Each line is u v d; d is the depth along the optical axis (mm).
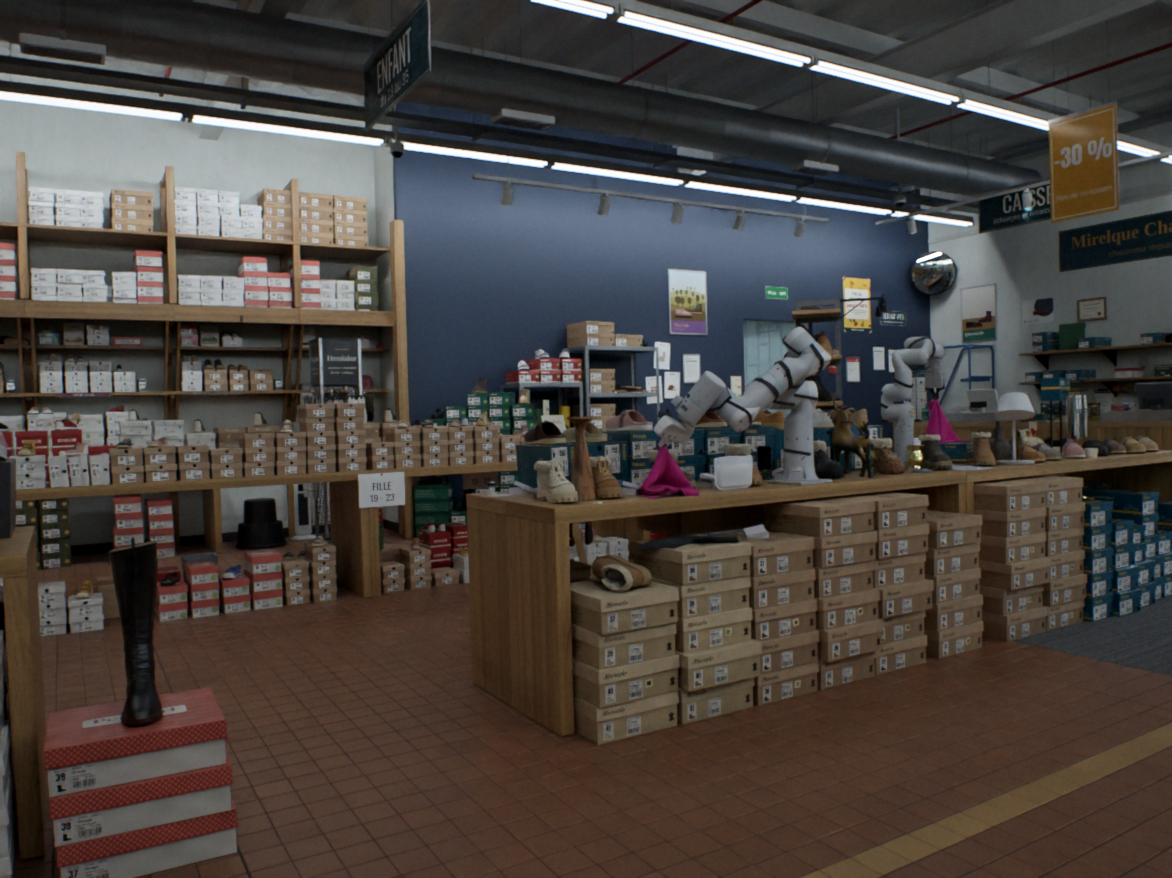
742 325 10679
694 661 3137
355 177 8894
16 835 2394
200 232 7723
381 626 4790
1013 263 11330
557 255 9361
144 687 2305
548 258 9305
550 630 3110
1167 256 9712
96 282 7263
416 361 8571
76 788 2107
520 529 3283
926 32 7114
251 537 7799
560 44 7646
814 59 5809
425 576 5830
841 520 3550
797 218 9045
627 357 9828
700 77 8658
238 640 4546
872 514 3649
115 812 2140
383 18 7031
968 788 2563
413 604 5336
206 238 7635
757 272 10795
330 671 3960
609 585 3098
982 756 2793
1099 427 8174
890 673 3702
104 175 7731
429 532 6288
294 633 4674
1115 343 10251
